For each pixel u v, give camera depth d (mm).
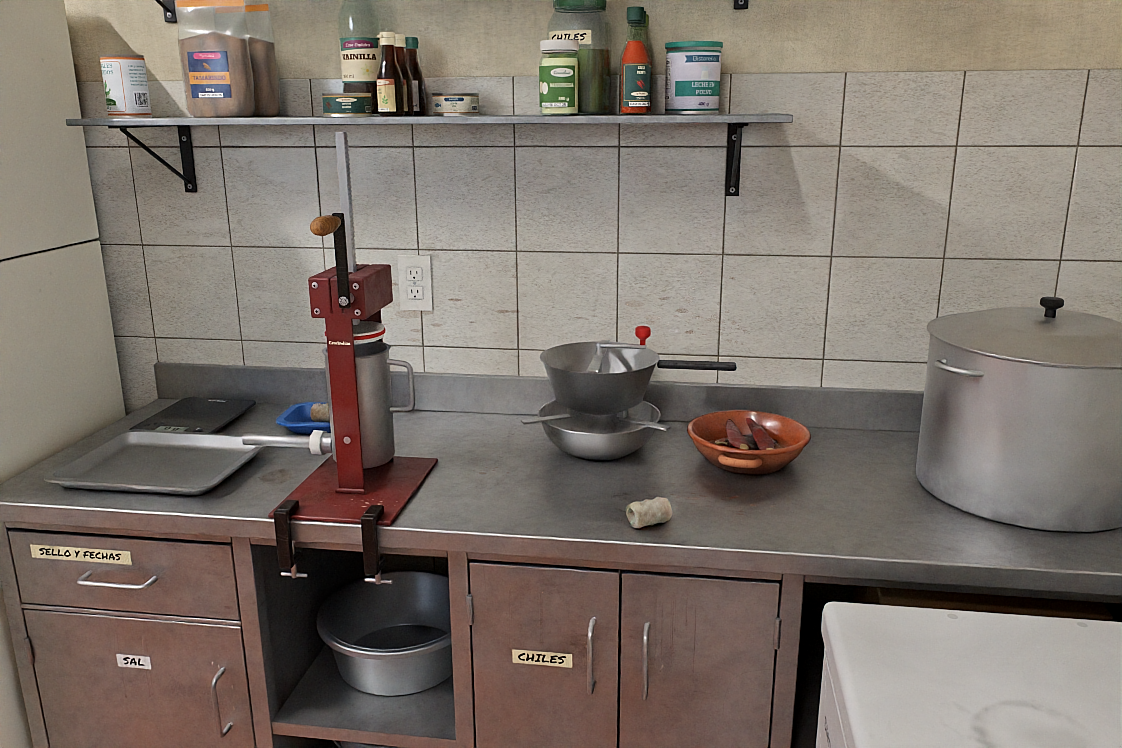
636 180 1734
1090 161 1605
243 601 1496
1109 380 1277
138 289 1960
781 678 1385
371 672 1604
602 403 1579
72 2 1807
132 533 1492
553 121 1482
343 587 1781
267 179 1846
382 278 1471
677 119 1451
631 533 1359
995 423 1350
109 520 1460
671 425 1816
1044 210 1639
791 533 1355
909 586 1311
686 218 1740
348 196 1415
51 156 1721
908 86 1616
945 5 1573
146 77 1668
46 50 1698
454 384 1889
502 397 1880
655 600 1380
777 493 1495
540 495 1494
